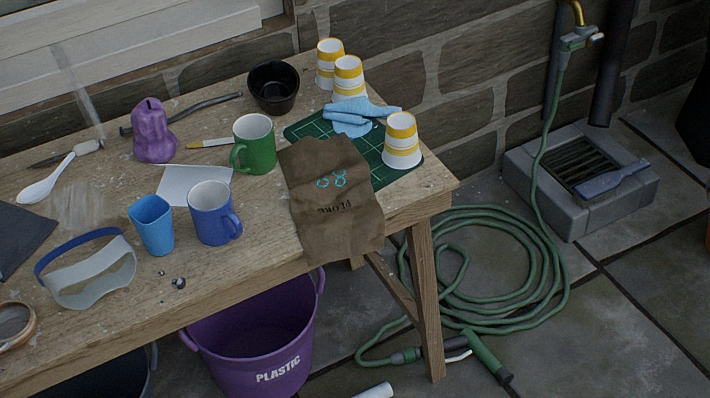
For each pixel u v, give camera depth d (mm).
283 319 2233
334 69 1714
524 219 2484
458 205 2538
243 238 1493
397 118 1577
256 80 1780
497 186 2614
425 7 2071
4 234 1521
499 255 2410
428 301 1857
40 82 1715
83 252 1486
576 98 2629
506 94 2448
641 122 2804
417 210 1579
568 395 2072
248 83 1734
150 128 1596
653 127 2783
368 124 1697
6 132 1709
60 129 1767
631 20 2388
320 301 2319
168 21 1835
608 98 2477
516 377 2115
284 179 1599
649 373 2106
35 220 1541
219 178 1608
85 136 1719
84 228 1529
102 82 1784
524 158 2539
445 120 2379
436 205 1599
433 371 2074
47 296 1417
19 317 1382
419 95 2261
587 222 2408
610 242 2426
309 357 2073
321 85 1798
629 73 2696
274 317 2239
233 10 1855
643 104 2851
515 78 2419
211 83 1890
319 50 1747
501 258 2401
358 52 2053
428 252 1737
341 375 2144
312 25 1930
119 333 1363
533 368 2132
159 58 1821
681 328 2200
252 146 1552
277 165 1628
